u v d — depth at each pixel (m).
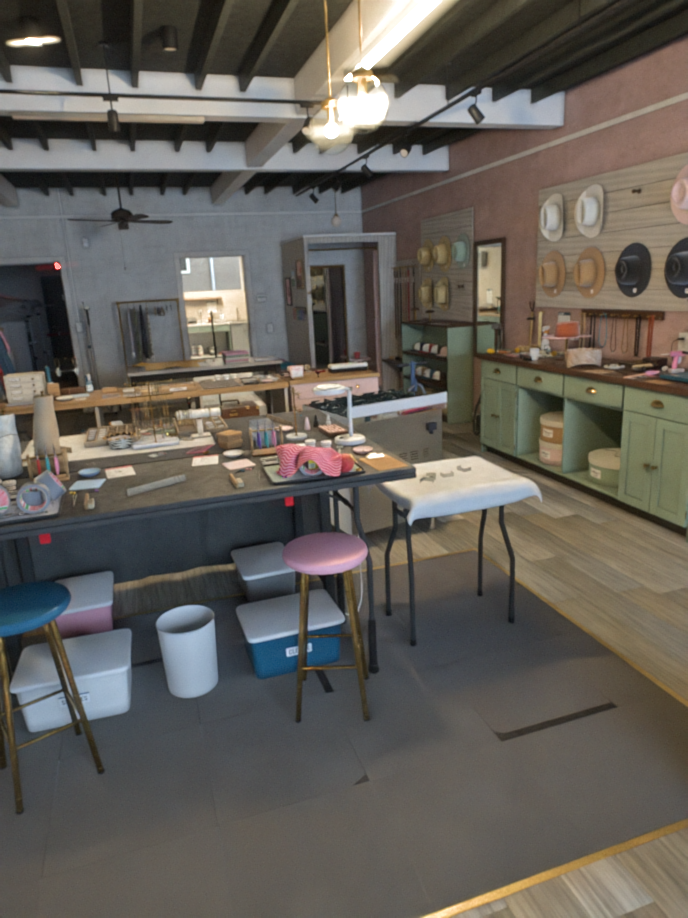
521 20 3.633
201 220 8.947
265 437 2.753
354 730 2.334
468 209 6.674
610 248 4.809
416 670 2.674
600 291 4.970
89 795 2.094
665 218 4.291
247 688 2.612
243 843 1.883
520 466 5.445
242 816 1.979
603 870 1.739
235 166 6.301
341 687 2.588
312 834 1.901
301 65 4.186
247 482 2.343
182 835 1.921
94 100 4.094
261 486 2.287
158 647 2.950
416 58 4.166
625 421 4.102
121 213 6.722
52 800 2.081
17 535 2.026
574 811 1.935
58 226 8.410
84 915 1.688
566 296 5.363
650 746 2.181
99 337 8.888
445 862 1.787
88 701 2.436
